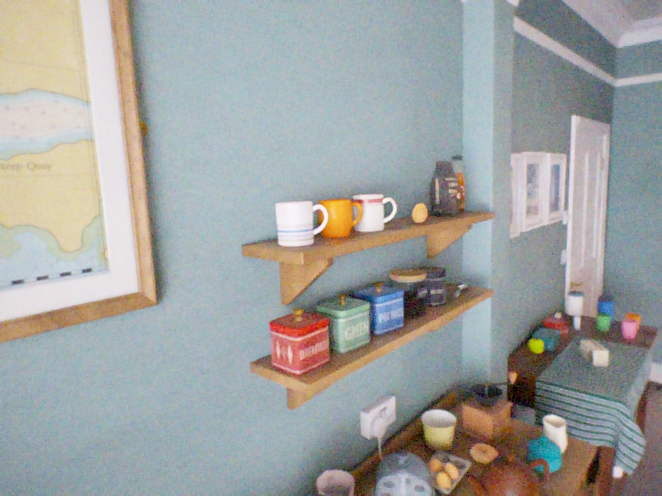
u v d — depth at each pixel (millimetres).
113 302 808
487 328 1844
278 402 1151
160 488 922
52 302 740
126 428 860
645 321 3827
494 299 1848
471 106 1758
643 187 3704
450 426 1570
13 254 697
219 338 1003
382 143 1402
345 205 1075
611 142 3805
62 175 740
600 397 1870
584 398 1909
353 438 1399
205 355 979
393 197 1468
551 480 1353
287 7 1081
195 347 959
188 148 914
